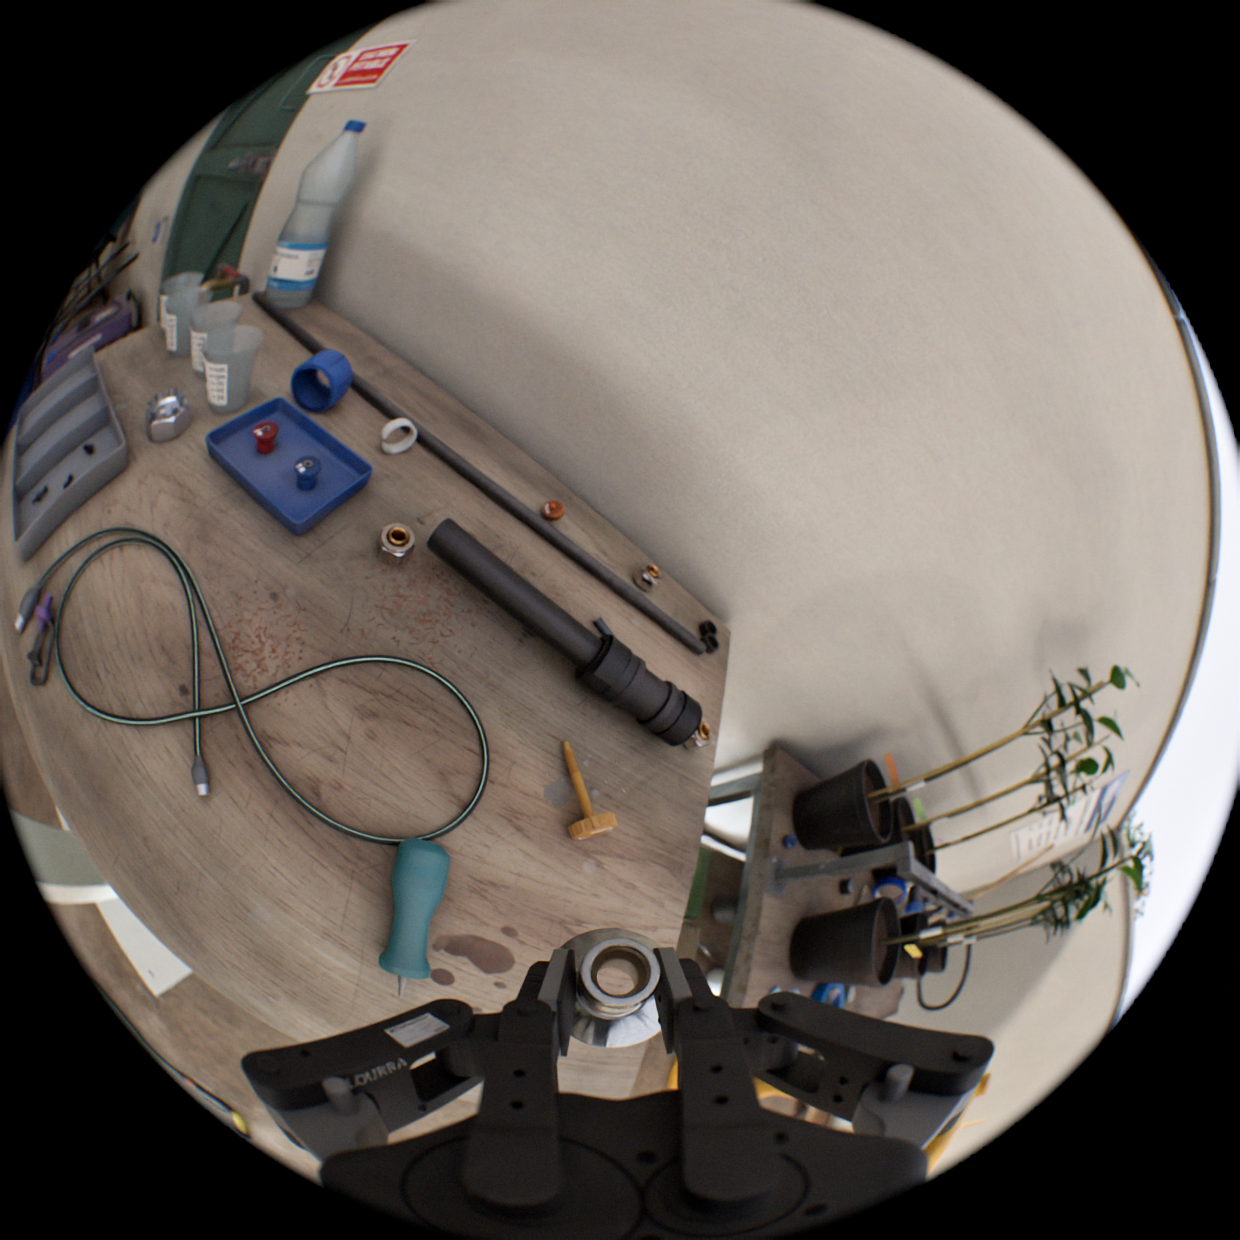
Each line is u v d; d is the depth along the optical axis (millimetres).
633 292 325
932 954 493
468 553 287
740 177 201
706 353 353
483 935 185
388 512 301
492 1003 156
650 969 78
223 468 197
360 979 121
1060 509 274
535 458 498
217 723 142
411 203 258
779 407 369
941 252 175
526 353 400
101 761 63
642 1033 77
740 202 223
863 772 558
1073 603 329
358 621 243
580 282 327
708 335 339
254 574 196
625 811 306
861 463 374
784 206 212
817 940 427
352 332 372
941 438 313
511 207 267
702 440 423
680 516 497
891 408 320
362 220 270
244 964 78
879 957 362
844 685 597
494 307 364
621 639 412
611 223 271
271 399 251
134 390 117
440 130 173
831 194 183
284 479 236
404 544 273
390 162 202
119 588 105
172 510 153
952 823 819
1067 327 133
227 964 69
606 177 230
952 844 616
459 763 244
